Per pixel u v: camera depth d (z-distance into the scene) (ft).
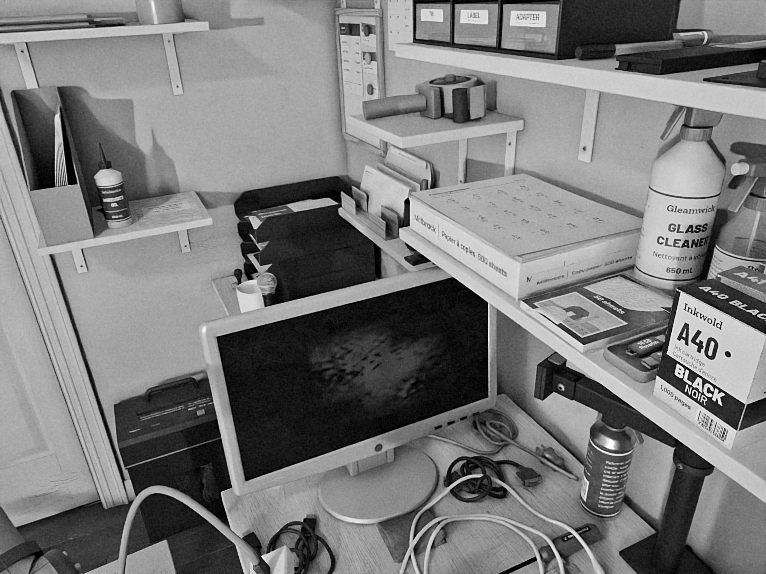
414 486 3.270
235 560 5.765
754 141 2.163
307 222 5.090
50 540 6.065
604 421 2.887
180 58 4.966
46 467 6.053
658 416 1.756
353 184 5.963
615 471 2.901
